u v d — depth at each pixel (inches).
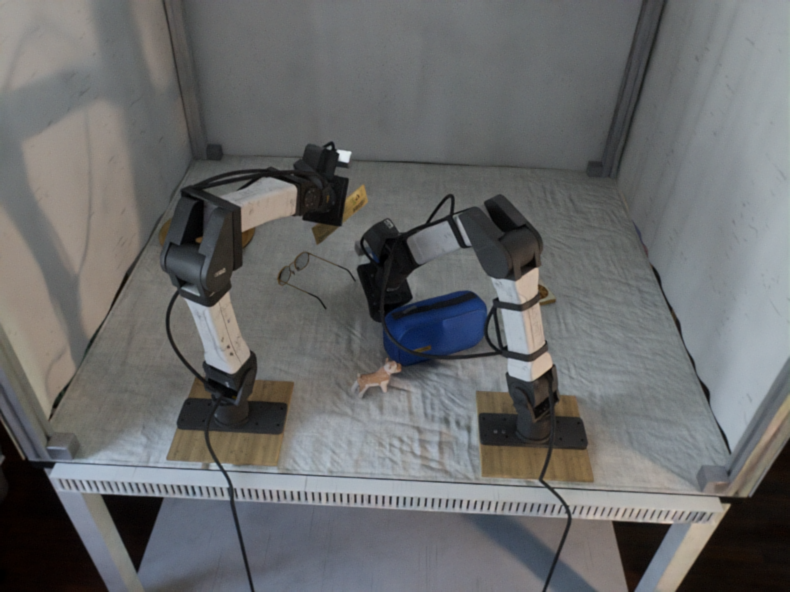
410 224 70.47
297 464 47.06
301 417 50.29
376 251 52.37
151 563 67.80
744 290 48.03
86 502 50.94
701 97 57.28
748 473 44.85
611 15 68.65
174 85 72.87
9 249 43.73
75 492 49.92
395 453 48.00
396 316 52.02
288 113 77.36
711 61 55.57
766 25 46.83
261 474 46.48
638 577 77.77
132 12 61.36
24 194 45.26
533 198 75.12
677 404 52.28
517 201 74.54
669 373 54.83
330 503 46.60
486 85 74.05
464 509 46.38
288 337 56.87
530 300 42.99
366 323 58.48
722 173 52.45
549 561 69.12
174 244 39.17
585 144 78.07
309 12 69.72
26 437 45.31
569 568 68.60
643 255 67.34
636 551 80.26
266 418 49.19
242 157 80.51
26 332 46.55
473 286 62.81
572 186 77.37
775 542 81.66
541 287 62.18
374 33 70.82
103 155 56.89
